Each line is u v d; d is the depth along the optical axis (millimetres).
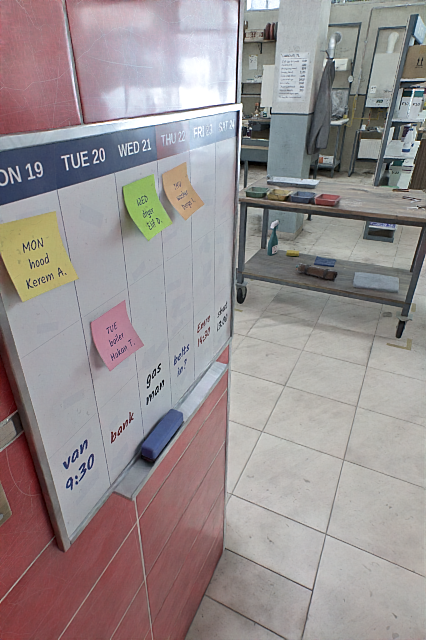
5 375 446
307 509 1736
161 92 587
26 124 403
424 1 6266
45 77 411
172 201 637
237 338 2858
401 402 2302
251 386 2415
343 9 6699
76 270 495
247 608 1423
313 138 4059
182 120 627
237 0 731
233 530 1656
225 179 826
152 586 986
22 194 404
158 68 570
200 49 656
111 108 503
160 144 596
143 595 948
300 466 1924
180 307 770
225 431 1260
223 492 1400
